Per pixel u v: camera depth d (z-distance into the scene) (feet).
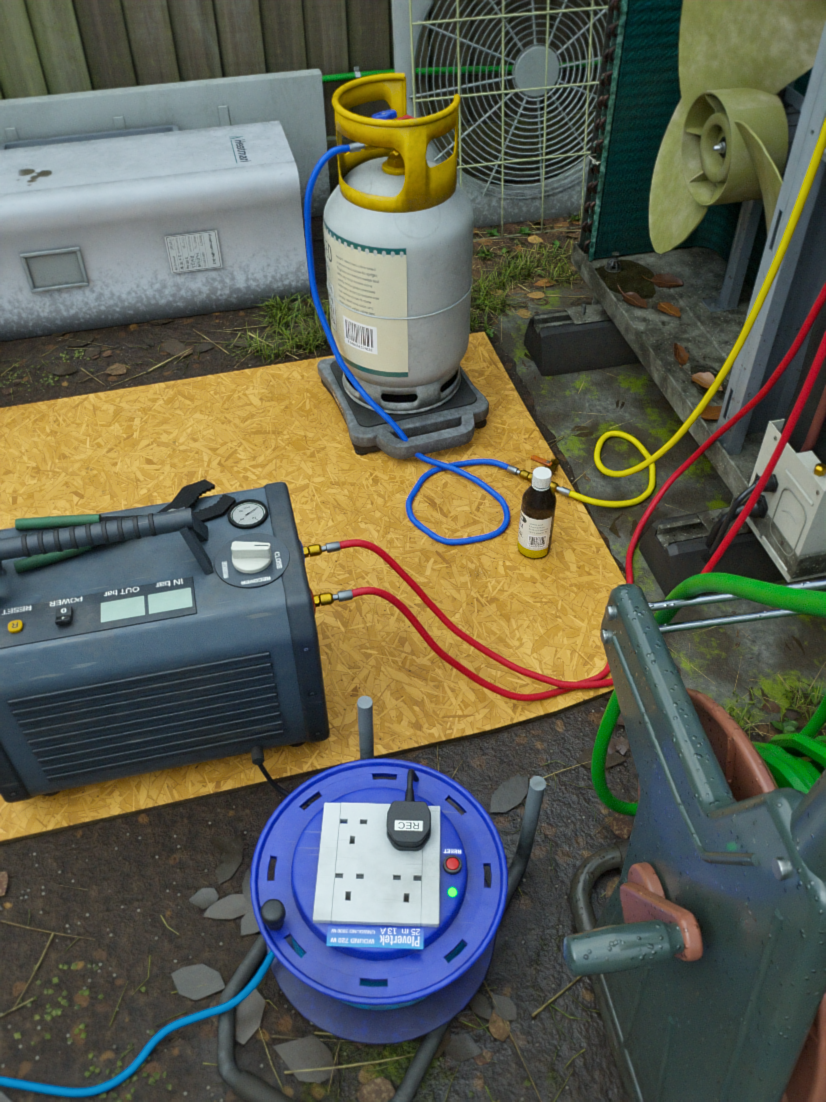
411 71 7.193
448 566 5.288
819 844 1.828
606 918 3.382
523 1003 3.719
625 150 6.157
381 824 3.563
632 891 2.712
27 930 3.937
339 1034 3.542
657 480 5.799
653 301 6.305
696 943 2.318
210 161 6.745
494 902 3.456
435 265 5.222
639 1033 3.142
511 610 5.062
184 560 3.908
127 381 6.585
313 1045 3.605
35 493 5.739
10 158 6.871
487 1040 3.627
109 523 3.728
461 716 4.602
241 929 3.919
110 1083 3.503
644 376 6.536
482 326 7.010
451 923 3.393
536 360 6.605
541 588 5.168
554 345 6.442
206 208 6.632
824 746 2.764
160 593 3.775
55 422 6.214
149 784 4.361
